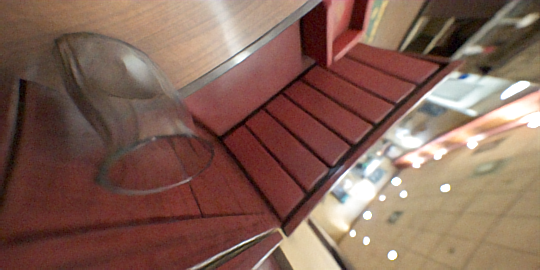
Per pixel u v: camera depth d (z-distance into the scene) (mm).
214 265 183
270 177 633
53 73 193
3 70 178
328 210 8320
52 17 175
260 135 737
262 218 395
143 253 122
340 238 7657
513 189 2949
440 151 6163
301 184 608
